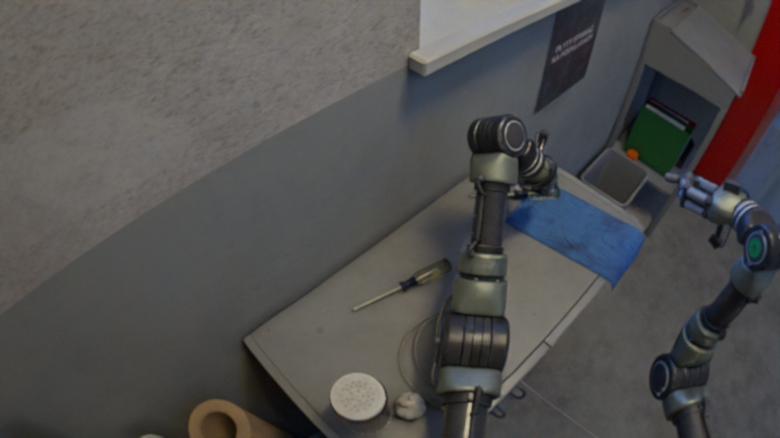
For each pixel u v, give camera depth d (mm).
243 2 399
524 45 865
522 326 766
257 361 837
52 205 346
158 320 555
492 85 865
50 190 337
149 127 400
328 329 764
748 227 495
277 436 812
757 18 1614
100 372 506
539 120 1167
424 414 652
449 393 563
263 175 565
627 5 1203
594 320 1814
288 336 750
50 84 289
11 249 320
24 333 367
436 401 661
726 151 2159
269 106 507
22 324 361
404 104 697
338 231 773
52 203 345
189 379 693
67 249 383
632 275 1969
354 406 521
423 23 701
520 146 686
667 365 638
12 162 289
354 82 588
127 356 538
